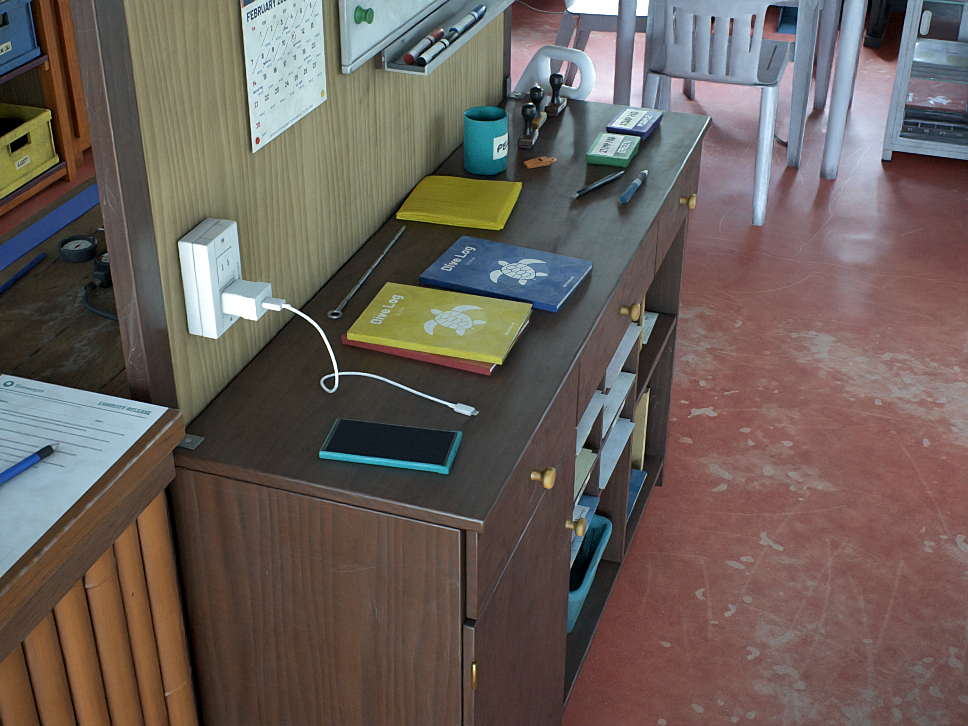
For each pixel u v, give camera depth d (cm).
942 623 253.8
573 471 188.8
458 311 178.1
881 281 374.6
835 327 351.9
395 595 152.6
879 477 294.2
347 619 157.2
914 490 290.2
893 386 326.8
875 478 293.9
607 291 187.7
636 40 562.1
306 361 170.8
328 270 190.3
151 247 144.0
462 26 206.4
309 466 151.0
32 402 143.6
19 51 397.4
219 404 162.0
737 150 457.5
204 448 153.9
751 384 327.2
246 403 162.2
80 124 434.2
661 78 442.4
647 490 276.6
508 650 169.5
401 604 153.0
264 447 154.2
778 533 277.0
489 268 191.2
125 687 145.7
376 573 151.9
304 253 181.6
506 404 162.4
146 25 135.7
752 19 588.9
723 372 332.0
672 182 220.8
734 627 252.5
